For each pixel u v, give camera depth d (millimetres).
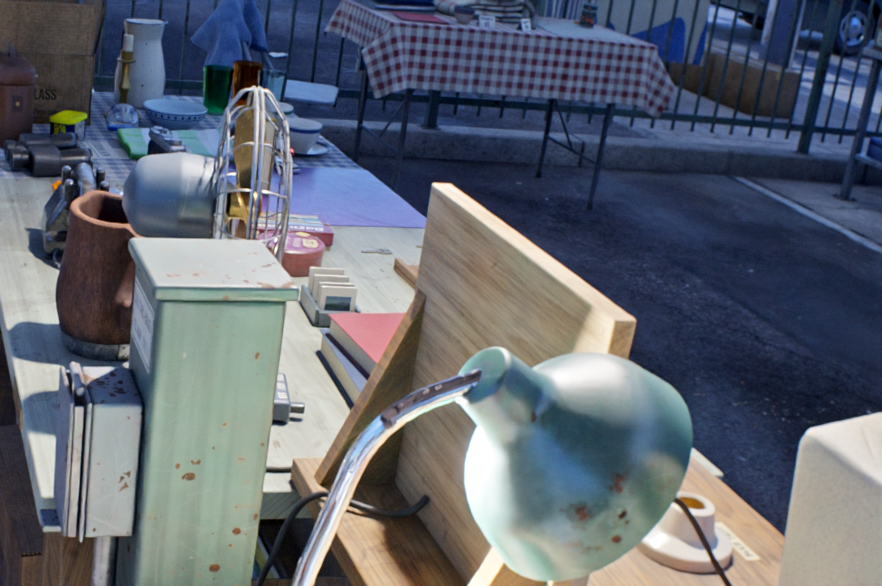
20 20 2538
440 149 6050
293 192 2325
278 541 1235
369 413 1225
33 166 2241
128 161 2422
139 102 2859
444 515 1147
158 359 941
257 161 1332
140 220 1332
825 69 6411
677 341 4034
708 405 3563
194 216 1323
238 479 997
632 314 4235
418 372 1207
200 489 993
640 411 713
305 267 1887
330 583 2245
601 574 1136
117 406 965
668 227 5345
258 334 951
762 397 3661
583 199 5631
